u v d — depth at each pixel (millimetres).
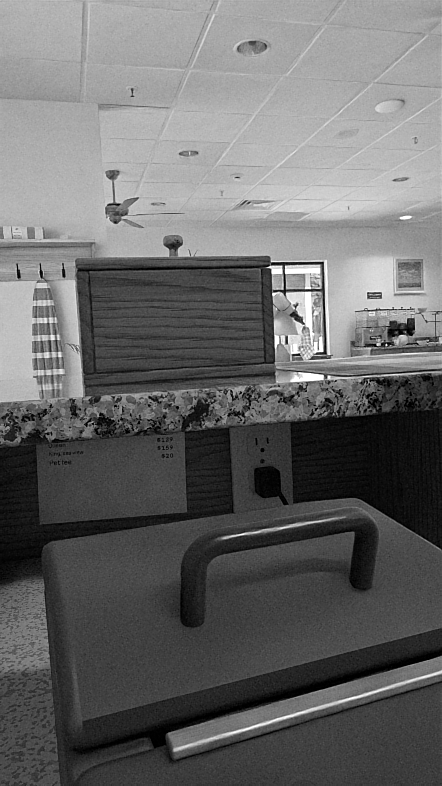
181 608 175
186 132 4514
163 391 400
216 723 154
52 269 3896
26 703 344
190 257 498
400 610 192
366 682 169
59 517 587
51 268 3894
